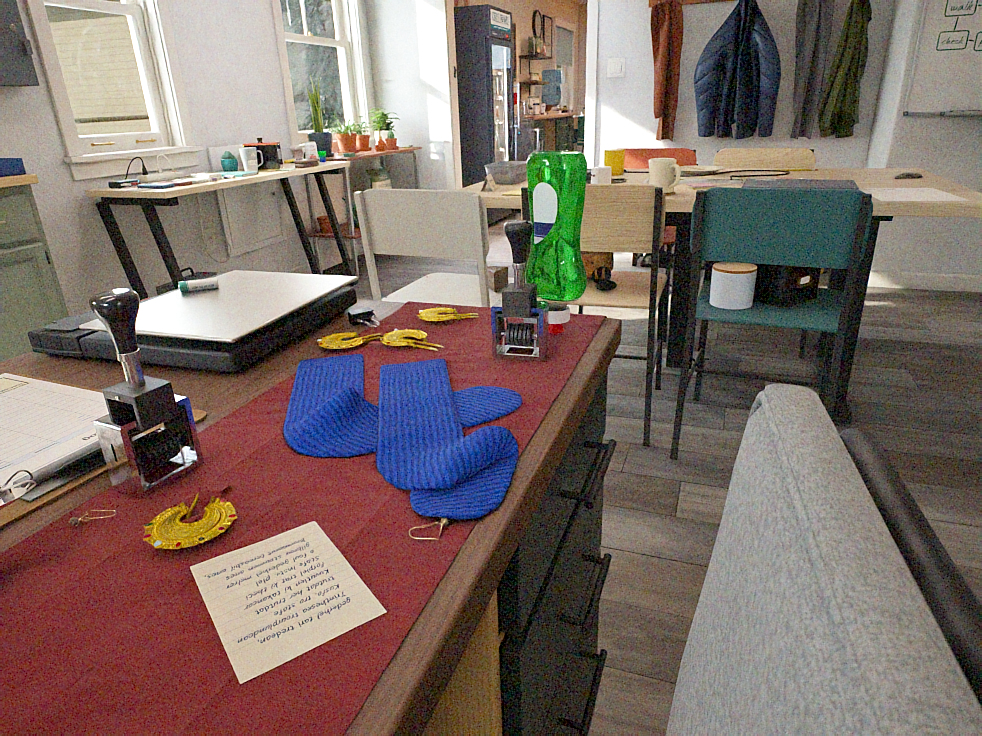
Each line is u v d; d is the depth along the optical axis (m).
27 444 0.580
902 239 3.531
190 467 0.531
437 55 4.592
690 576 1.492
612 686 1.219
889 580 0.181
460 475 0.486
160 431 0.515
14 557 0.436
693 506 1.747
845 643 0.167
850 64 3.678
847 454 0.250
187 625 0.372
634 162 3.135
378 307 0.957
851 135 3.862
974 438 2.038
